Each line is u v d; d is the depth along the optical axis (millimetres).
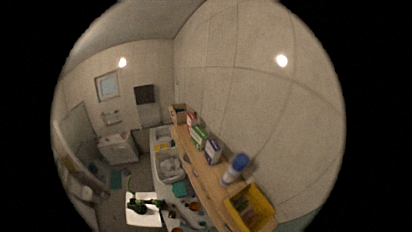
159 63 1288
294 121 151
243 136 354
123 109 1403
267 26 94
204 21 335
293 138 157
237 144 394
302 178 106
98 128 1209
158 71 1371
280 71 152
